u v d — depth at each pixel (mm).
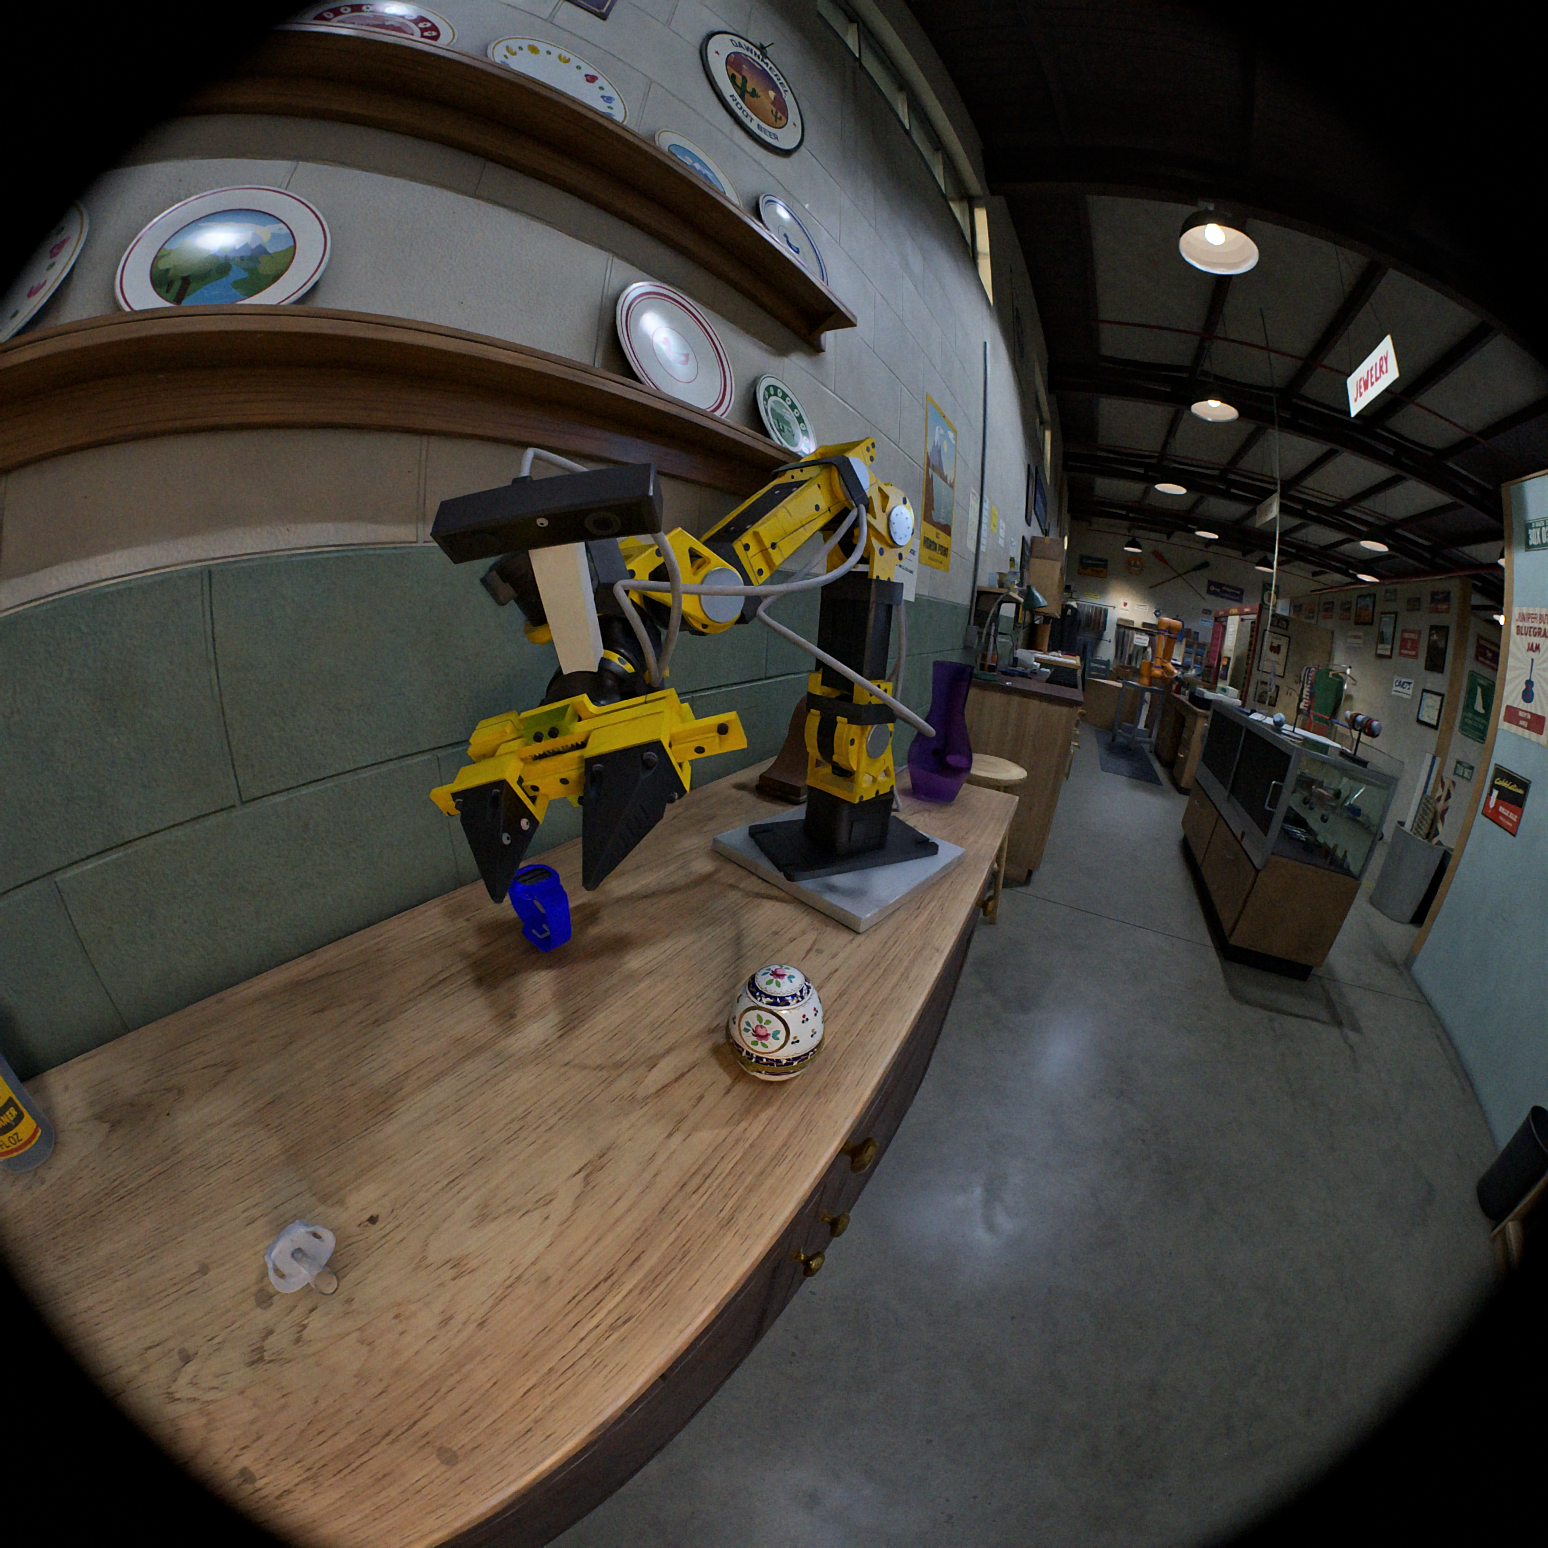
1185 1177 800
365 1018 318
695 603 355
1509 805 633
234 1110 197
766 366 713
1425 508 2705
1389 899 1668
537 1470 74
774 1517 249
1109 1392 369
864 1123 463
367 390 282
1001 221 1971
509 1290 164
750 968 440
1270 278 1435
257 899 324
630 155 305
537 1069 312
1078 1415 345
